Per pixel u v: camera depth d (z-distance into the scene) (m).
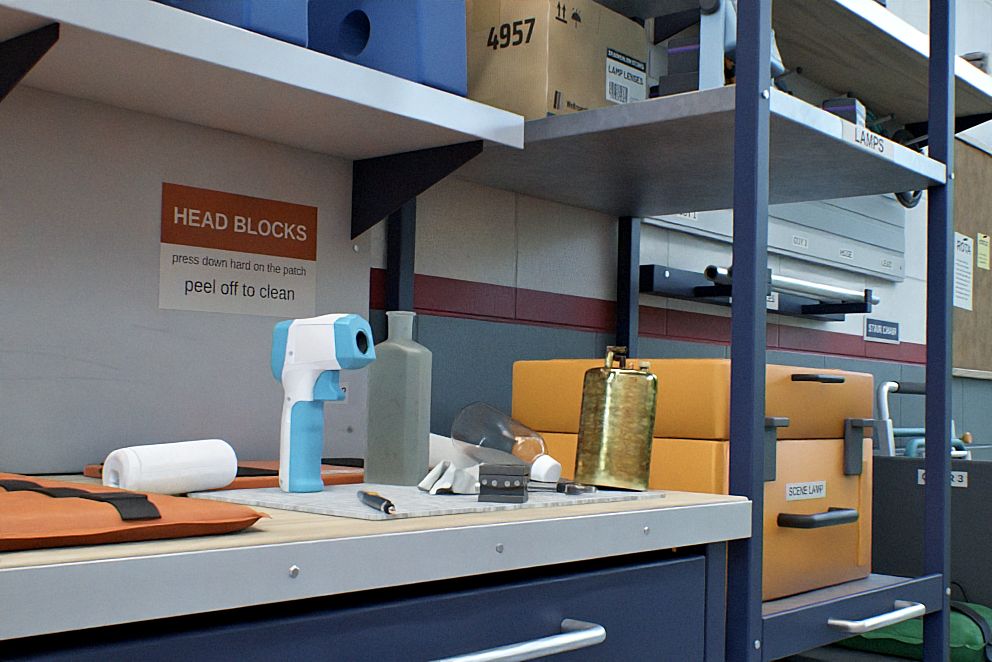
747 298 1.323
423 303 1.779
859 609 1.514
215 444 1.089
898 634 2.245
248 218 1.510
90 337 1.343
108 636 0.729
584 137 1.509
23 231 1.285
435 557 0.897
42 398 1.299
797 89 2.646
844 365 2.868
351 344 1.084
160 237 1.413
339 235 1.626
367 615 0.859
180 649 0.740
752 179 1.326
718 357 2.423
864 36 2.379
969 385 3.504
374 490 1.158
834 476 1.659
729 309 2.459
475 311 1.867
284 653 0.802
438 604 0.915
